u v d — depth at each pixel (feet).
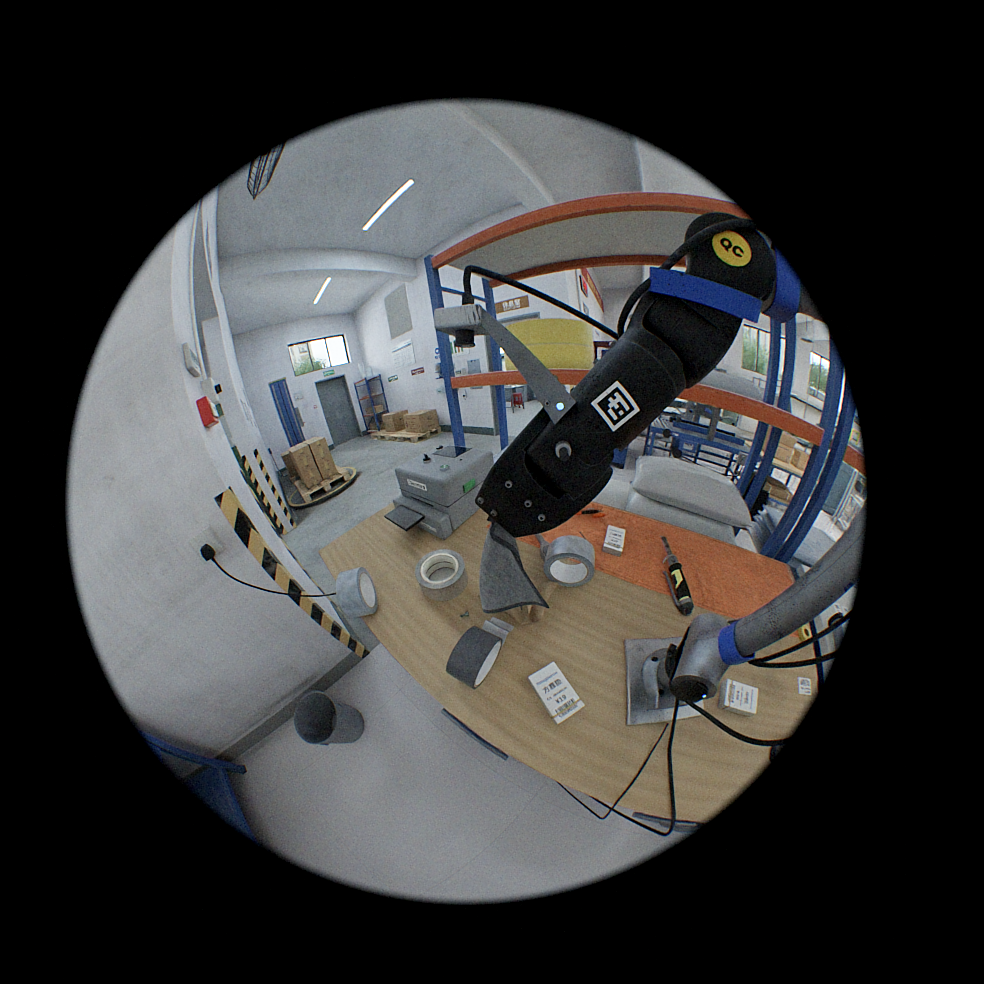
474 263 1.929
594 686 0.778
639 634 0.929
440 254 1.626
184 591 0.951
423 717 2.276
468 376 2.477
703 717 0.361
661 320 0.263
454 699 0.863
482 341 10.212
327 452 9.096
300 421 10.494
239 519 1.453
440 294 2.054
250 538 1.571
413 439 14.307
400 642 1.182
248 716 1.321
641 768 0.323
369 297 12.875
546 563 1.329
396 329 3.157
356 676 2.835
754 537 1.373
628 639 0.910
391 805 1.038
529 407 20.959
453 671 0.834
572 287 6.610
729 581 0.897
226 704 1.089
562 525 1.903
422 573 1.468
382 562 1.825
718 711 0.329
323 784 1.093
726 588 0.871
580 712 0.686
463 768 1.585
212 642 1.152
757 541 1.305
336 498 9.011
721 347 0.188
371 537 2.152
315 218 2.922
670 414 7.383
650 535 1.555
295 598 2.070
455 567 1.507
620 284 11.235
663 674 0.594
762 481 1.280
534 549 1.723
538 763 0.519
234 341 8.322
